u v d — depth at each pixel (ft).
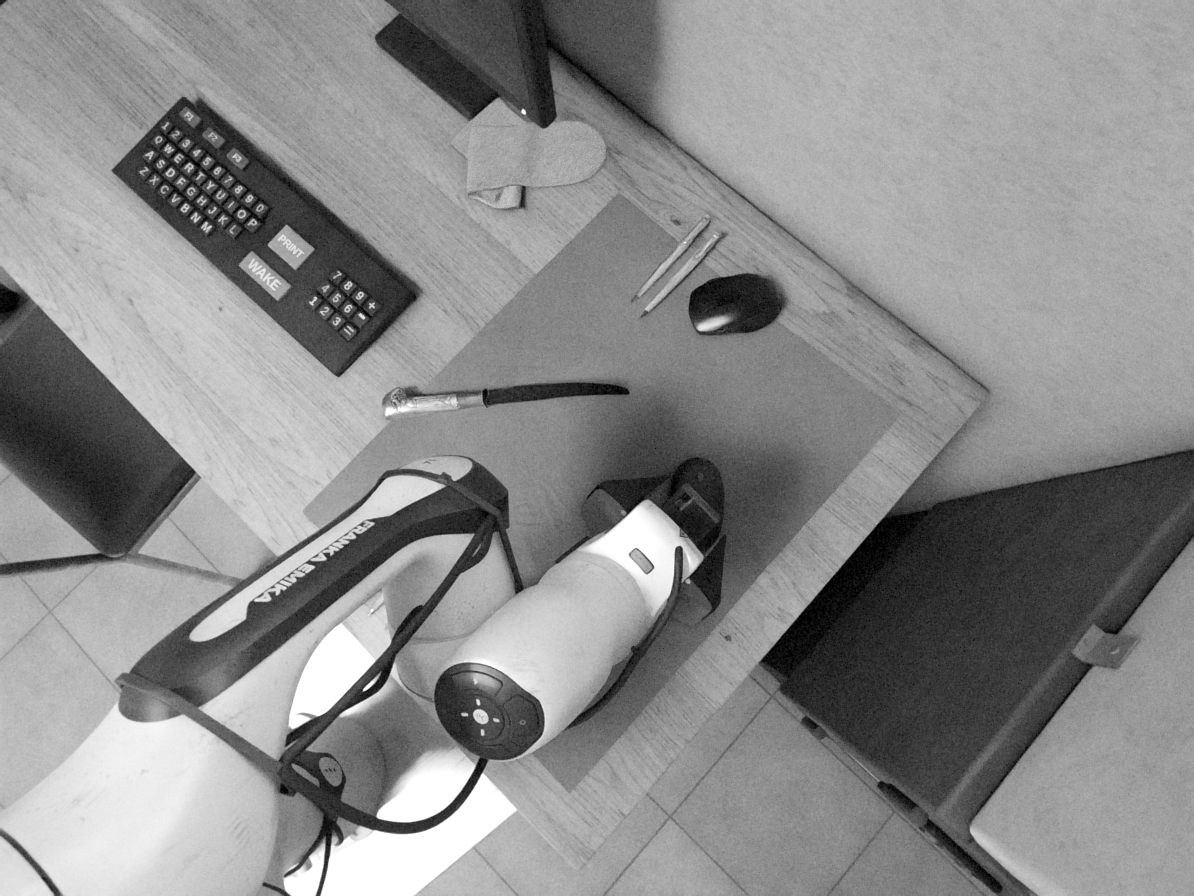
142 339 2.455
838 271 2.411
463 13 1.770
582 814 2.084
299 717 2.760
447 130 2.575
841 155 1.947
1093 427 2.066
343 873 2.668
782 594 2.190
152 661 0.965
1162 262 1.481
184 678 0.929
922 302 2.200
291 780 0.959
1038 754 1.515
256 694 0.976
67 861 0.782
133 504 3.283
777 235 2.437
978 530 2.618
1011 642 1.849
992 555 2.352
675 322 2.384
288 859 2.020
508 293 2.434
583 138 2.533
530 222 2.485
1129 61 1.224
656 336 2.377
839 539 2.217
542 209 2.494
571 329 2.394
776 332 2.362
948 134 1.627
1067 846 1.271
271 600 1.061
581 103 2.575
